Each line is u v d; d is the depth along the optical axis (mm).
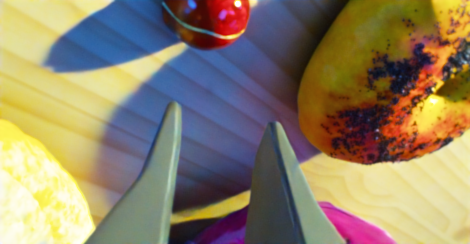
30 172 193
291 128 292
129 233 104
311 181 340
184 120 250
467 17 224
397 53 224
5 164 186
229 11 194
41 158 200
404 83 231
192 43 201
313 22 243
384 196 402
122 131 237
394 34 221
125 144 243
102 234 102
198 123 255
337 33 233
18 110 206
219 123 262
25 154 194
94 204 262
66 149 230
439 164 406
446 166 414
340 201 377
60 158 232
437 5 219
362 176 365
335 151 261
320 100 242
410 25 221
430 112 265
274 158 135
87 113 221
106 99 221
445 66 235
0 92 197
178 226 308
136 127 239
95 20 194
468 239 561
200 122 256
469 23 226
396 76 228
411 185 410
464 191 465
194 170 279
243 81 249
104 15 194
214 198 305
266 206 135
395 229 456
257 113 270
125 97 224
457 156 410
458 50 232
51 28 188
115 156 246
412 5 219
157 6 201
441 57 230
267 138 144
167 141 127
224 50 231
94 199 260
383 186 390
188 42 202
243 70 244
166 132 129
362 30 225
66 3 184
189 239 323
